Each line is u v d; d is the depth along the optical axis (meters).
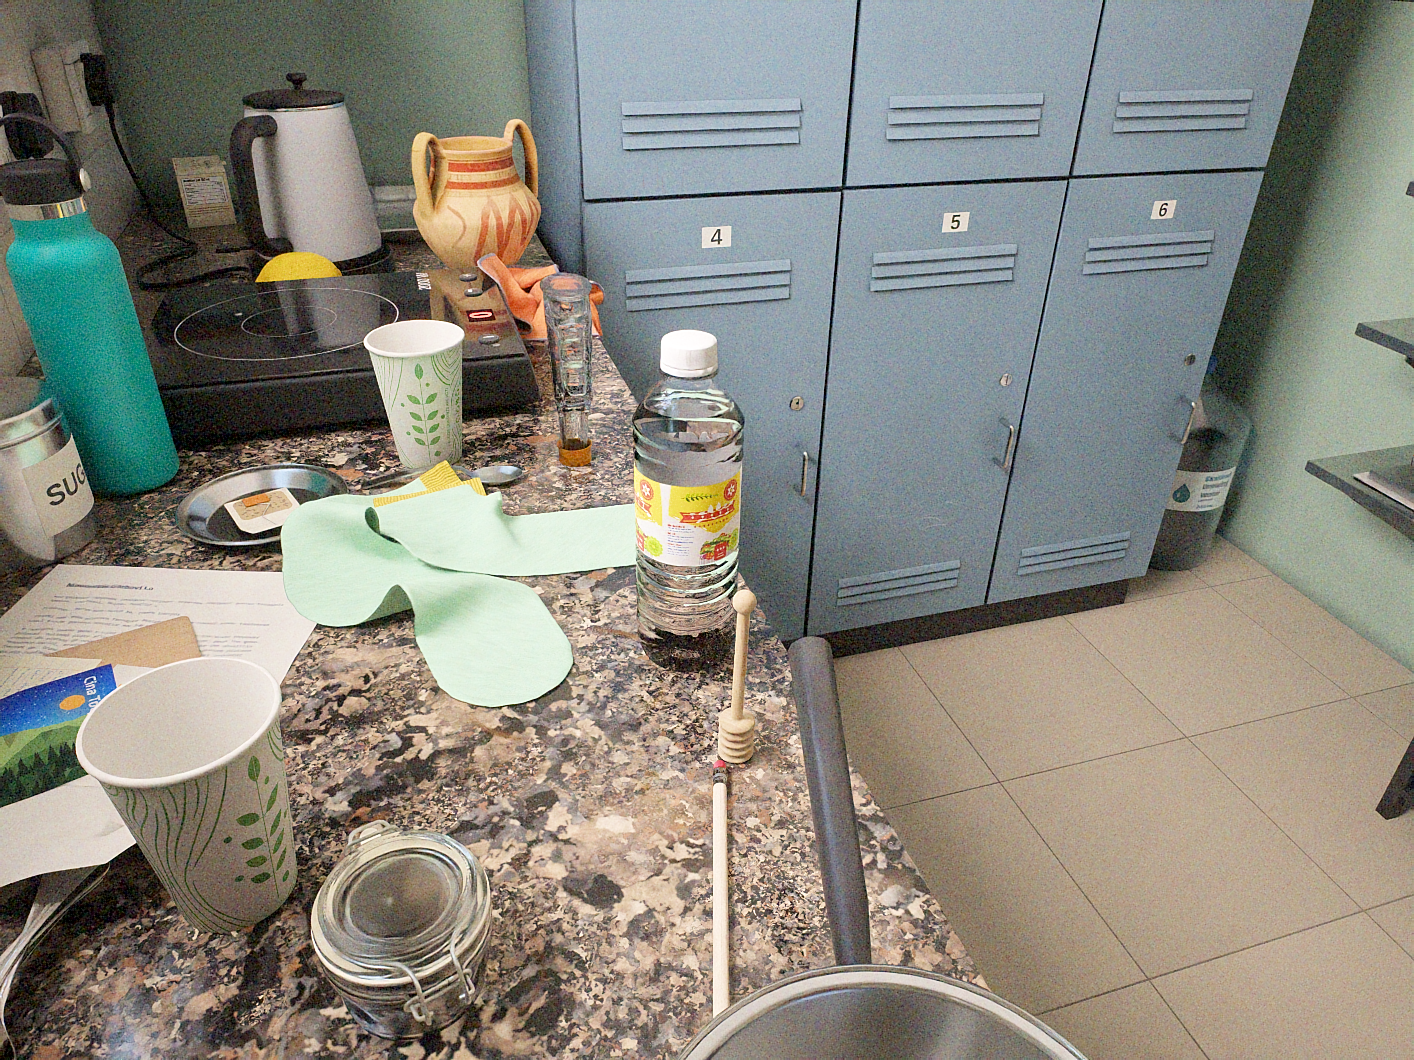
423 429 0.820
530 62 1.645
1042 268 1.661
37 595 0.675
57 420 0.691
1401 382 1.965
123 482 0.781
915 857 1.598
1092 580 2.089
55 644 0.629
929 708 1.908
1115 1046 1.329
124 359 0.747
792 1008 0.355
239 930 0.455
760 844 0.505
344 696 0.595
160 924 0.457
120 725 0.434
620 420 0.935
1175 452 1.973
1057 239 1.650
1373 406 2.031
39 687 0.589
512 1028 0.417
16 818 0.507
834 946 0.378
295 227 1.214
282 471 0.813
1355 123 1.980
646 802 0.527
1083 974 1.422
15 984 0.429
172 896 0.443
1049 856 1.605
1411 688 1.984
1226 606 2.219
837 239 1.540
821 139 1.437
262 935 0.453
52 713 0.569
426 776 0.540
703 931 0.460
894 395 1.701
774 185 1.451
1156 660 2.048
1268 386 2.278
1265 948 1.463
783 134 1.414
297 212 1.207
